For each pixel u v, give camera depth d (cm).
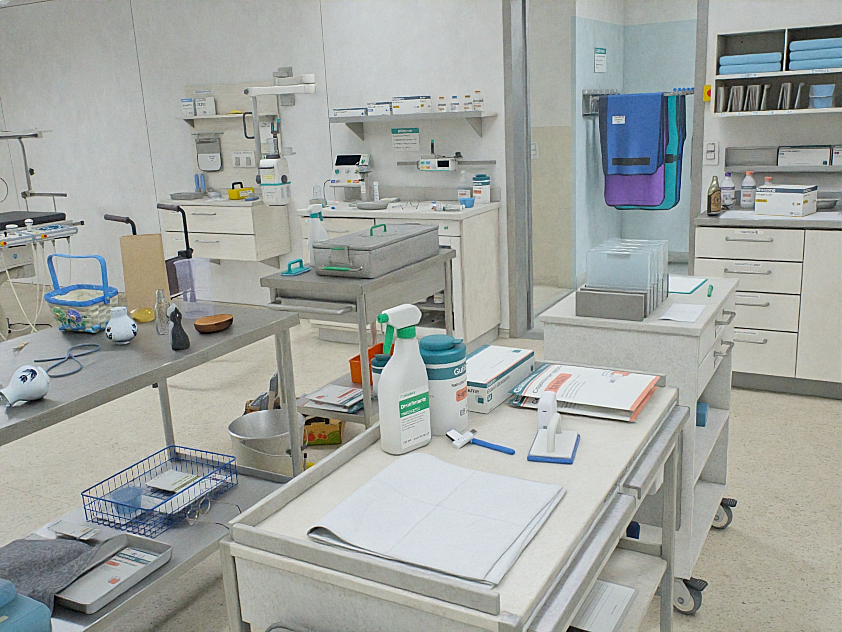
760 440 360.5
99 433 407.2
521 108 508.9
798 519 293.4
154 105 640.8
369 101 545.7
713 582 258.3
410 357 144.7
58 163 711.7
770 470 331.8
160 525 250.2
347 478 138.3
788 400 404.8
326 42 551.0
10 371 209.9
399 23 521.3
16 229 543.1
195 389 465.4
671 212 737.5
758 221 392.7
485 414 163.5
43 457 381.5
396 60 528.6
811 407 394.6
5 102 726.2
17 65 706.8
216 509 258.5
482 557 110.3
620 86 725.2
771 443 356.9
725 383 280.5
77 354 222.2
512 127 500.3
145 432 405.3
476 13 494.8
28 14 684.9
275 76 564.7
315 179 582.5
